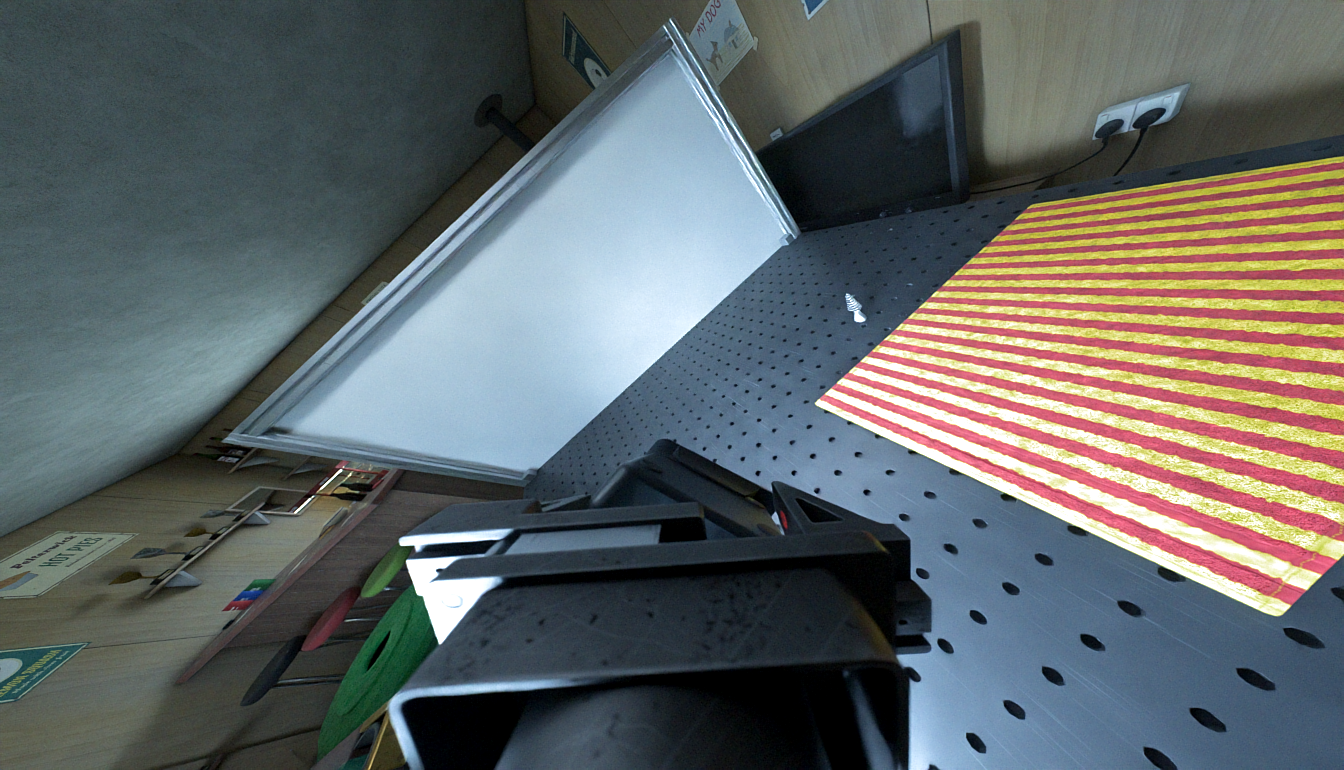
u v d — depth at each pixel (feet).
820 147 3.273
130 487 7.362
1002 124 2.785
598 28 4.465
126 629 5.679
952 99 2.273
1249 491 0.764
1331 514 0.686
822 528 0.312
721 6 3.252
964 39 2.448
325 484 9.407
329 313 8.263
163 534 6.994
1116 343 1.115
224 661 5.975
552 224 2.491
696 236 3.087
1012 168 3.046
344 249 6.631
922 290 1.852
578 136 2.250
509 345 2.819
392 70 4.113
